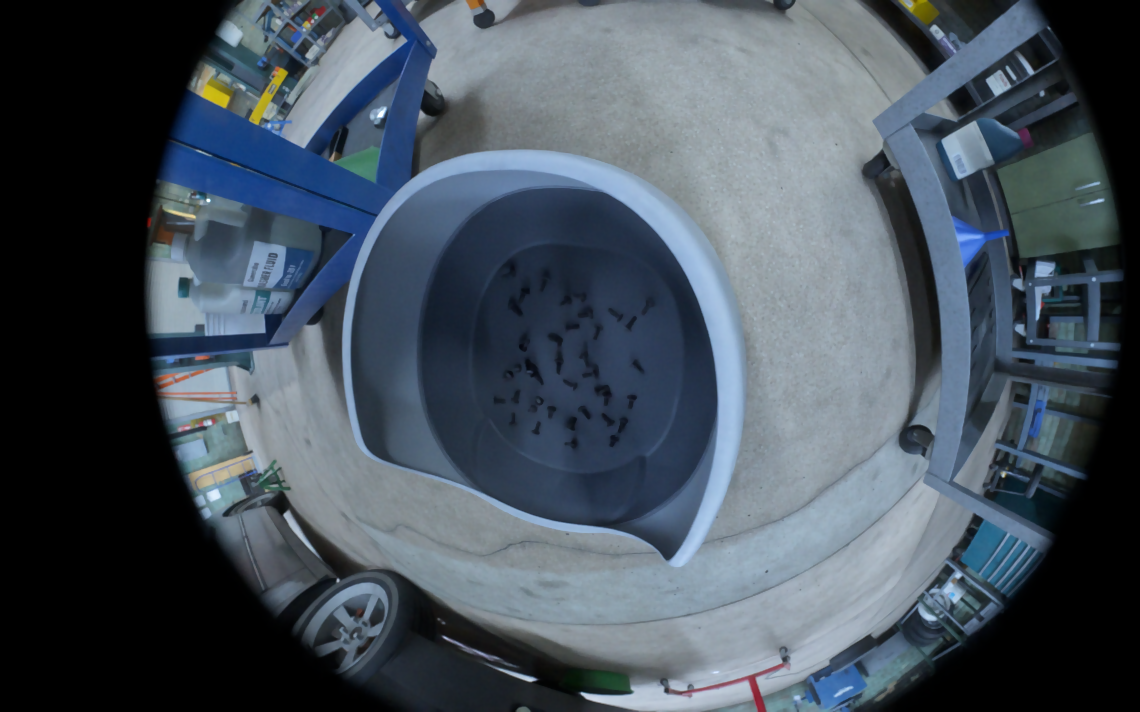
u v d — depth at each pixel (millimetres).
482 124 369
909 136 182
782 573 287
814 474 318
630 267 345
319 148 219
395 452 145
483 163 108
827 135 369
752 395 334
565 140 363
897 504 291
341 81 439
